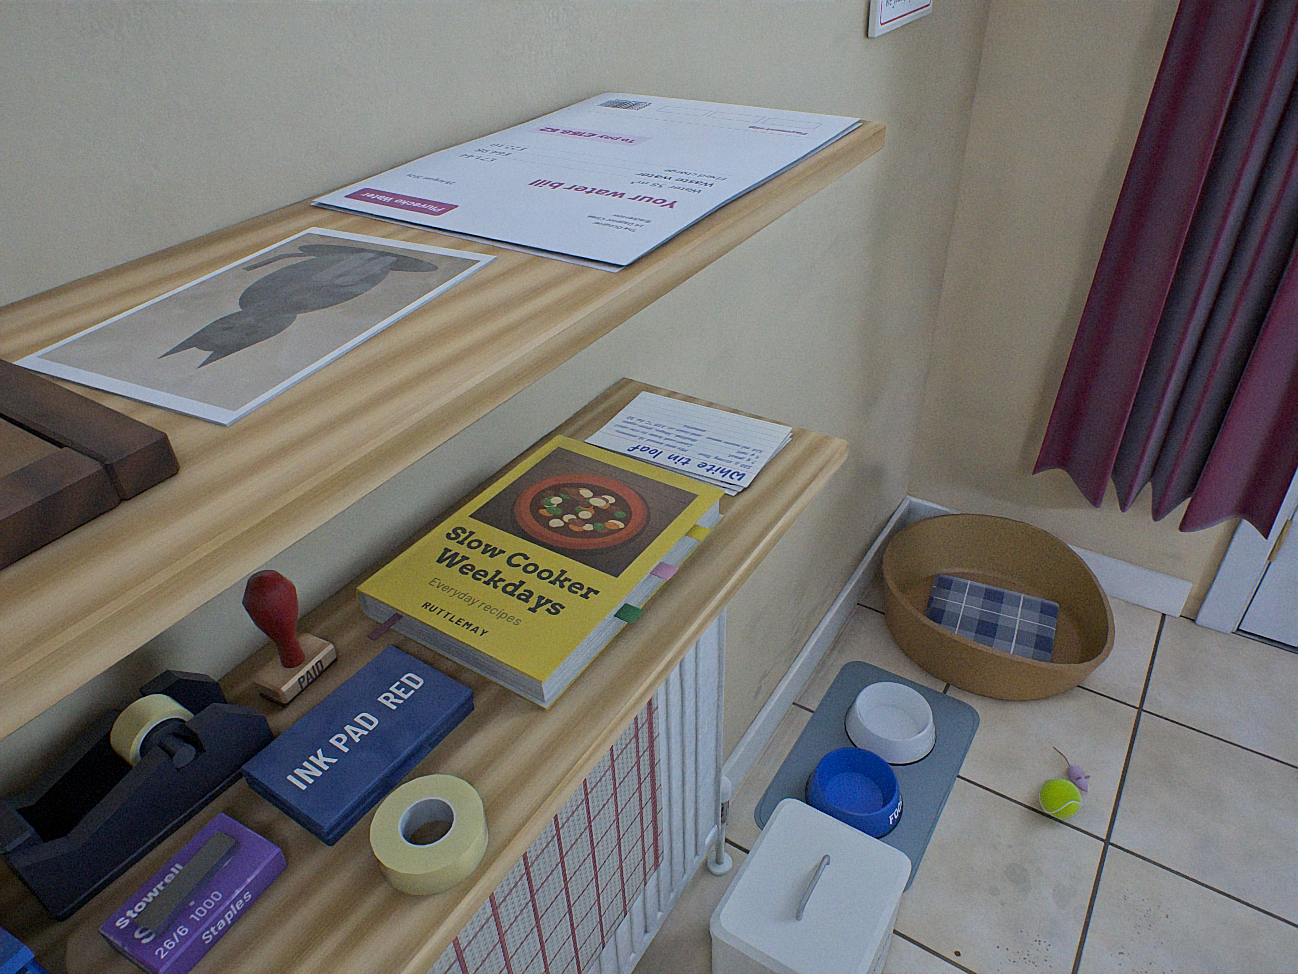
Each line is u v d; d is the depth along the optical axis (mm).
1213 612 1857
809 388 1336
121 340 361
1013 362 1837
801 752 1654
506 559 606
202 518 262
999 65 1577
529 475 688
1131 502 1684
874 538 1997
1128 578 1925
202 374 334
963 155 1680
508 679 543
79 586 238
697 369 1001
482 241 443
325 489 281
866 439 1693
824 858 1173
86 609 231
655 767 1023
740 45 872
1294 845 1475
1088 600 1855
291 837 467
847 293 1354
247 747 493
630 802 991
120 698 507
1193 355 1591
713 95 857
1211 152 1319
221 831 452
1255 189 1422
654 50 755
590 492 667
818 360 1333
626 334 852
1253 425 1511
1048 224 1666
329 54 498
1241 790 1563
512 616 561
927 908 1408
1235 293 1417
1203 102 1327
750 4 865
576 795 864
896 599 1779
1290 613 1791
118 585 238
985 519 1973
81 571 244
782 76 966
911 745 1608
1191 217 1386
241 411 310
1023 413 1881
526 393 745
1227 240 1416
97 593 236
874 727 1684
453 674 557
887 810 1492
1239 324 1439
